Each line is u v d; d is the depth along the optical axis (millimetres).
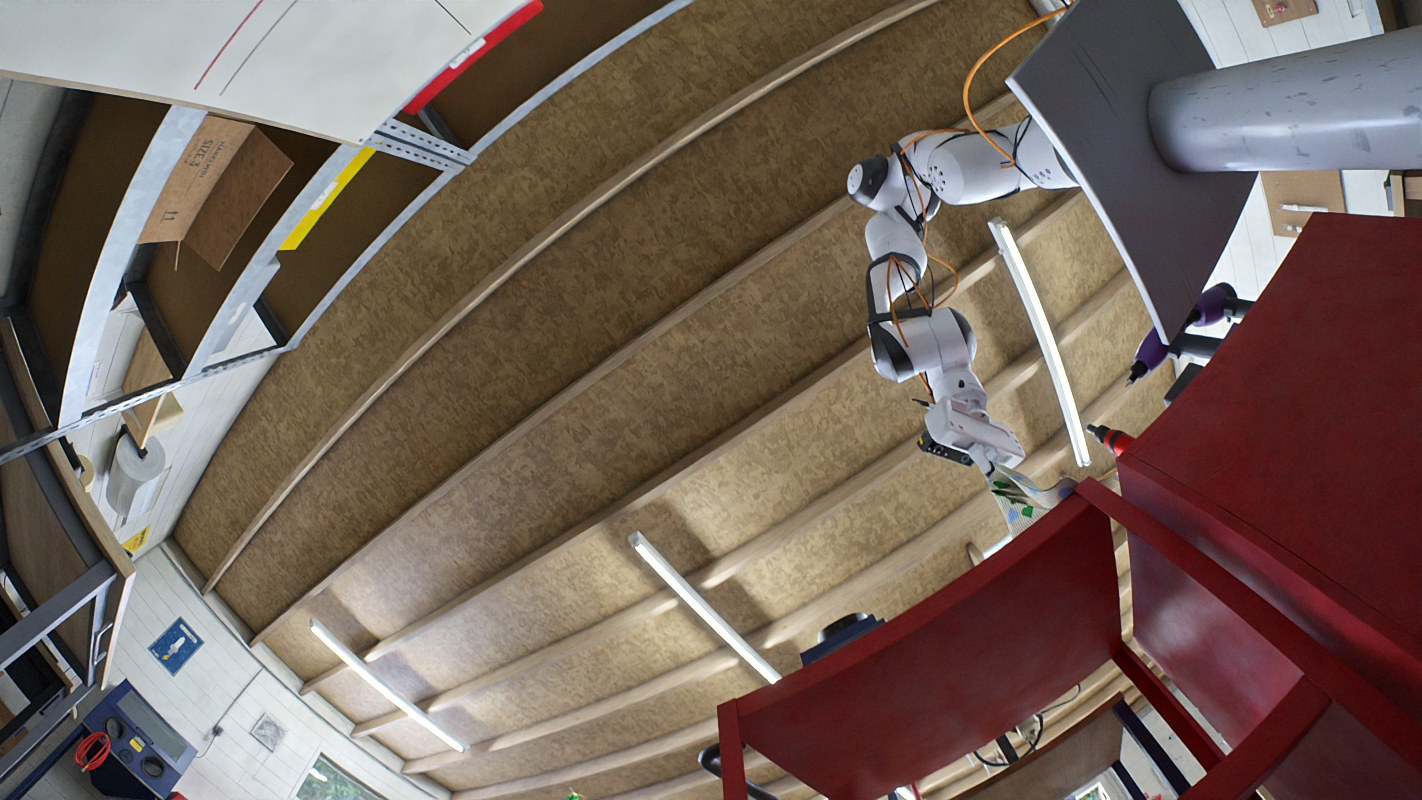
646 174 1901
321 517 2396
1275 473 224
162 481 1807
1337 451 168
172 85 283
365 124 675
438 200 1912
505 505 2347
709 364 2139
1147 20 248
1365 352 168
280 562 2519
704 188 1920
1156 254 321
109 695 1157
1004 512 568
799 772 557
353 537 2430
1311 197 724
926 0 1521
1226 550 250
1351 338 190
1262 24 547
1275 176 864
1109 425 2252
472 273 2011
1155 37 253
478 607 2557
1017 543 467
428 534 2408
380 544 2439
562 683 2746
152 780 1069
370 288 2018
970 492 2351
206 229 607
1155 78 268
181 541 2529
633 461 2273
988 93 1756
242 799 1710
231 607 2703
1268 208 978
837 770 560
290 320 1290
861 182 885
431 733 3008
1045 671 516
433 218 1934
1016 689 523
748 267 1882
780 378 2159
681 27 1709
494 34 782
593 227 1964
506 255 1992
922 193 884
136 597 1934
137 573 2042
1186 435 344
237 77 364
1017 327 2087
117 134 362
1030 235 1821
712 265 2014
